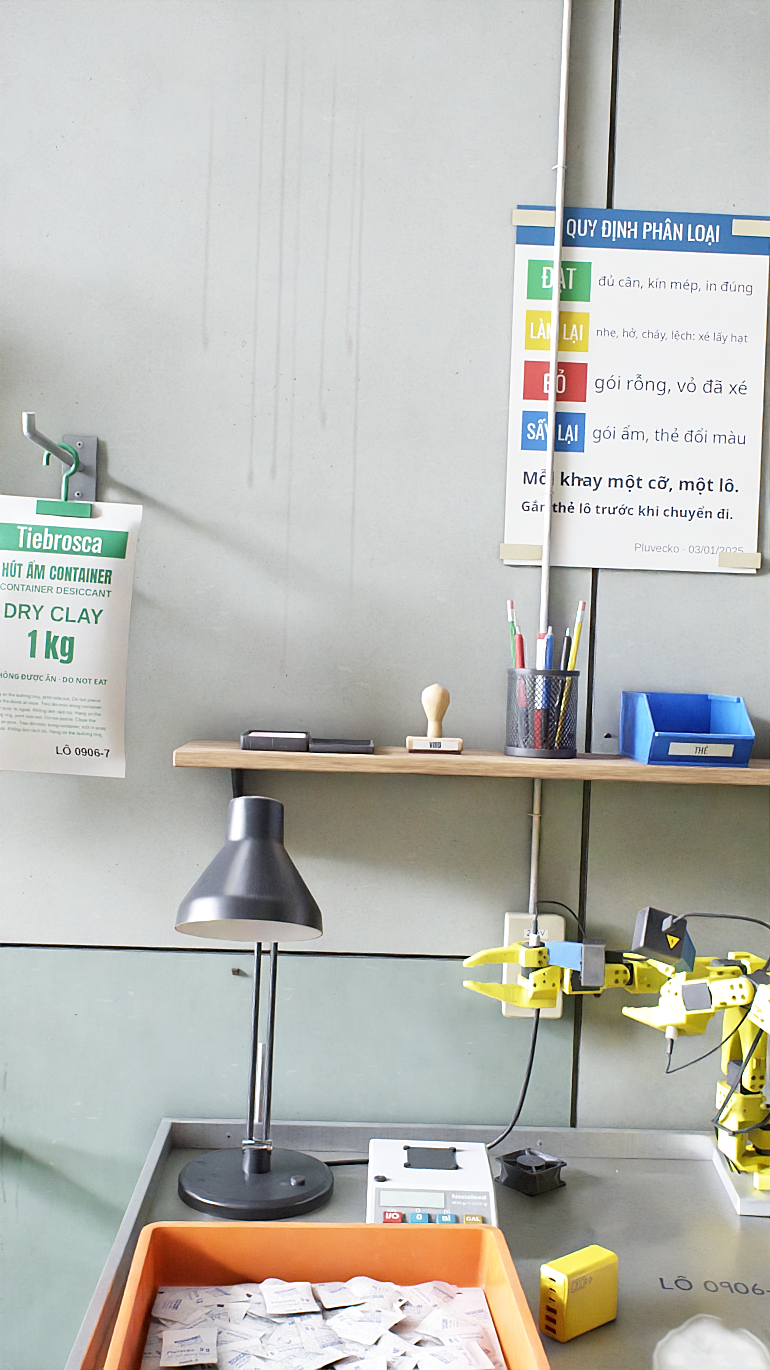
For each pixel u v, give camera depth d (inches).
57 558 57.22
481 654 62.47
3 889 62.10
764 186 62.25
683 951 49.74
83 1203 62.63
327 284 61.77
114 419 61.65
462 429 62.14
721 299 62.20
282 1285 46.97
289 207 61.62
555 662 62.58
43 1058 62.38
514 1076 63.07
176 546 61.90
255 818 48.79
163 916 62.36
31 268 61.34
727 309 62.23
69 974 62.31
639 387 62.20
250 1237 48.37
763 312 62.28
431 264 61.89
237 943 62.50
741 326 62.27
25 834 62.06
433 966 62.81
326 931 62.61
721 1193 58.95
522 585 62.43
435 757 56.45
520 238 61.84
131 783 62.14
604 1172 60.90
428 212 61.82
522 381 62.03
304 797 62.40
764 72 62.10
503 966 62.81
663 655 62.73
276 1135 62.14
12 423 61.51
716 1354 45.08
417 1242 48.77
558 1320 45.51
